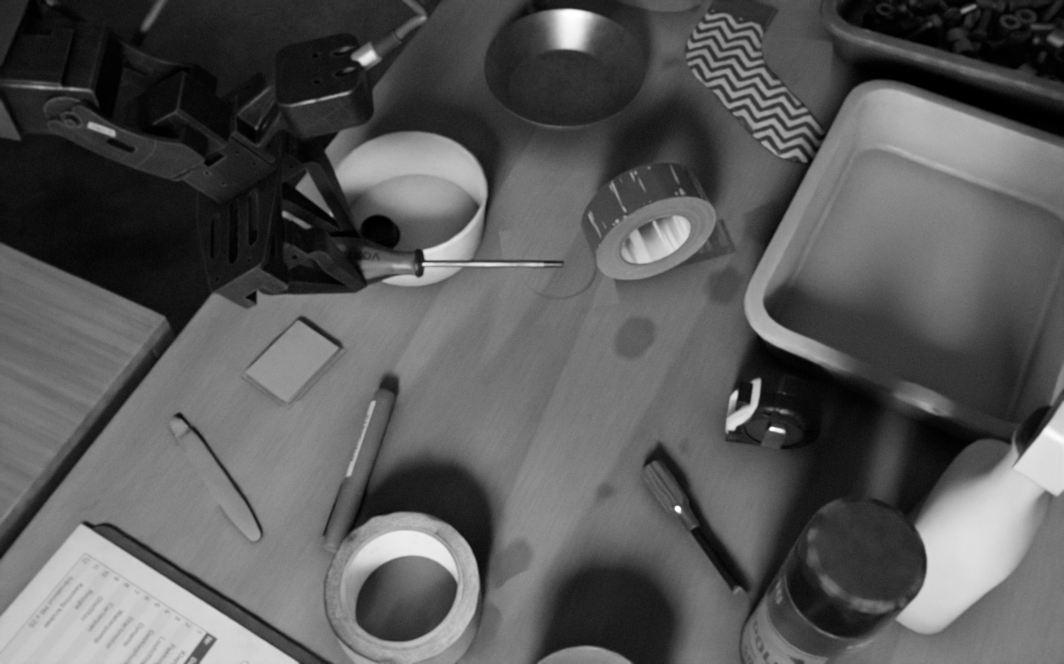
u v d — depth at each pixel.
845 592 0.534
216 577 0.744
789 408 0.740
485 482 0.781
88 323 0.907
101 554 0.750
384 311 0.862
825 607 0.550
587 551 0.752
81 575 0.742
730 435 0.786
